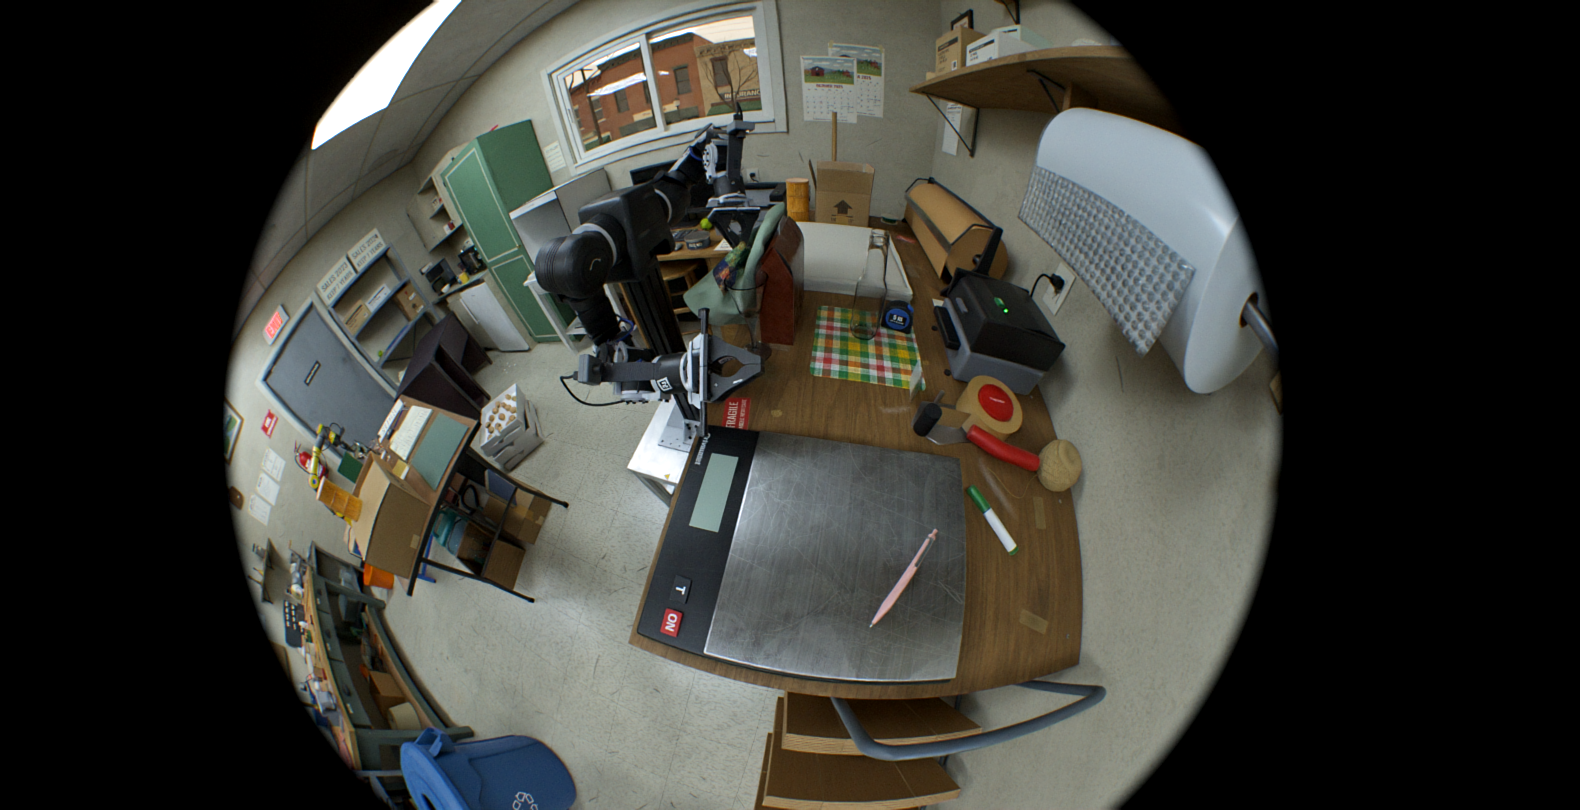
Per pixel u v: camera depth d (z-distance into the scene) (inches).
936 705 17.42
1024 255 19.56
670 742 28.83
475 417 68.78
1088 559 10.27
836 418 19.23
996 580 11.95
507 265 60.71
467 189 36.94
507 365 88.13
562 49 19.36
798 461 15.19
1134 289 3.87
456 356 63.77
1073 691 5.45
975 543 13.46
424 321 70.36
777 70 29.64
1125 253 3.51
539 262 12.94
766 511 13.87
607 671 36.18
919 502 13.19
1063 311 15.18
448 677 28.01
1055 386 17.08
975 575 12.44
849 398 20.05
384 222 32.40
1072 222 6.11
